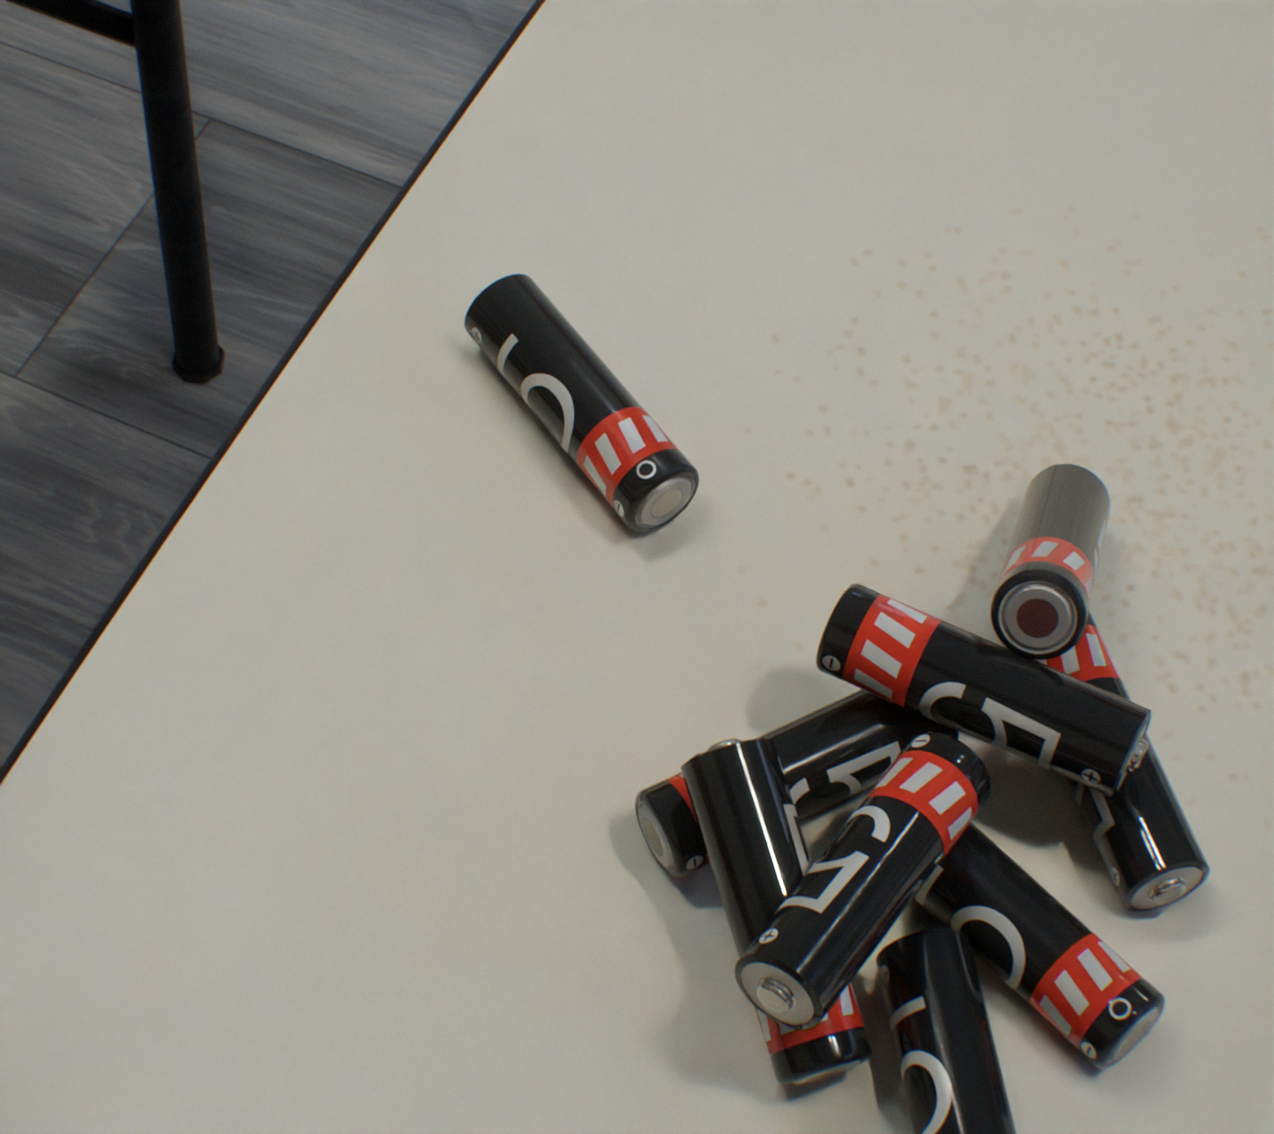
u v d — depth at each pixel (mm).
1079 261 516
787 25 547
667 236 517
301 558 477
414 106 1541
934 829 420
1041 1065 428
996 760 458
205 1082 425
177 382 1436
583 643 469
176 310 1396
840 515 484
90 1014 430
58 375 1437
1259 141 533
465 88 1549
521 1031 431
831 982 403
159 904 441
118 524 1387
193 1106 422
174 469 1406
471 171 525
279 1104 423
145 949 437
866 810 421
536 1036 430
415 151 1523
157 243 1486
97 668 465
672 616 472
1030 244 518
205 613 471
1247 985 436
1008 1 552
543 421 486
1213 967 438
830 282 512
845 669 441
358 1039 429
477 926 440
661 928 441
